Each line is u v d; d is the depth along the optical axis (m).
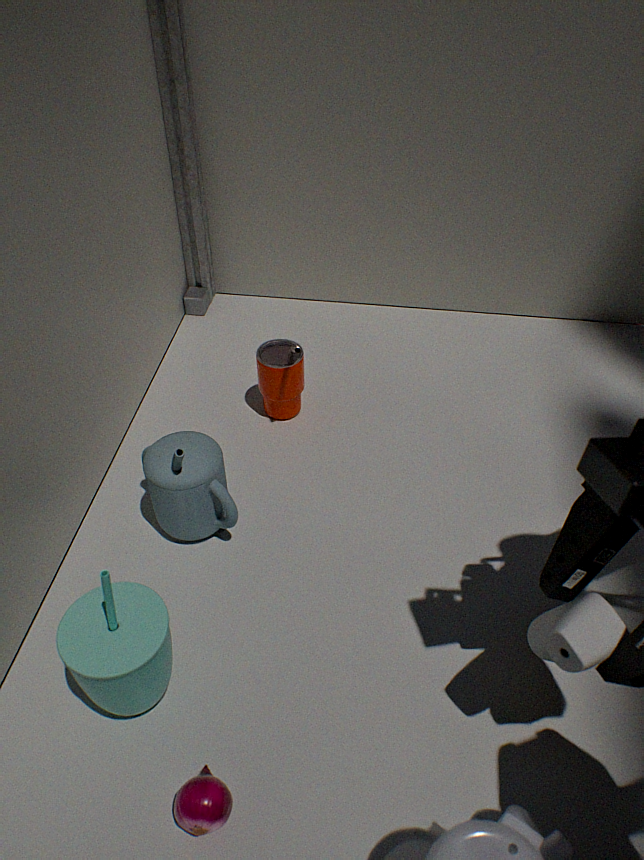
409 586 0.653
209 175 0.900
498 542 0.691
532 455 0.779
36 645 0.607
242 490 0.738
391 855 0.491
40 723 0.557
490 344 0.929
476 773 0.531
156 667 0.513
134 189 0.763
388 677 0.587
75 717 0.561
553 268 0.926
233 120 0.850
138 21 0.734
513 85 0.786
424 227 0.910
